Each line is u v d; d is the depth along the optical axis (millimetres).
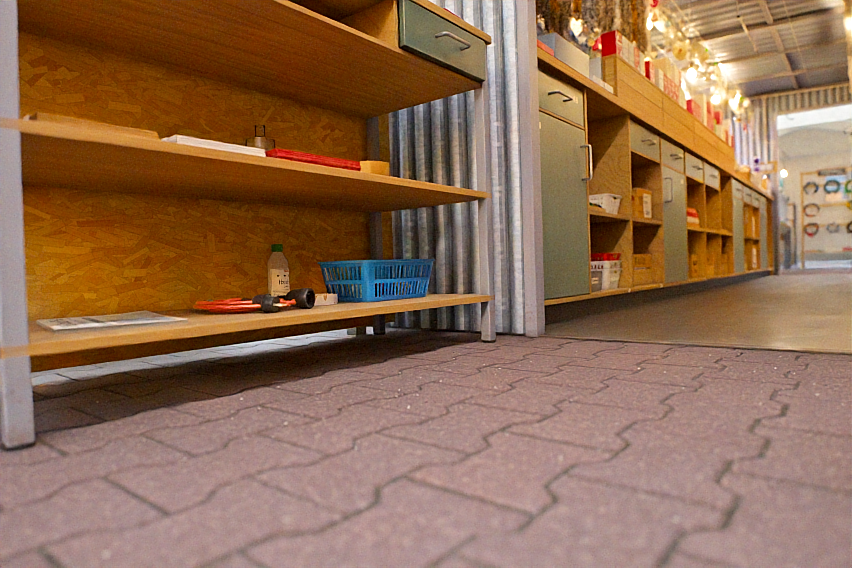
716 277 4044
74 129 763
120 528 484
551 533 452
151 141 848
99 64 1239
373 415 842
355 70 1413
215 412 889
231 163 976
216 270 1466
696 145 3547
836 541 417
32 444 720
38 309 1144
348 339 1788
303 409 894
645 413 803
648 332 1680
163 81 1356
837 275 6001
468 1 1796
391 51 1297
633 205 2801
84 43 1179
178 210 1385
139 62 1309
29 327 964
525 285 1709
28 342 719
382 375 1170
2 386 699
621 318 2128
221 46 1231
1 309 695
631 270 2592
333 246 1788
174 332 874
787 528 442
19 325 710
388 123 1997
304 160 1127
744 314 2121
